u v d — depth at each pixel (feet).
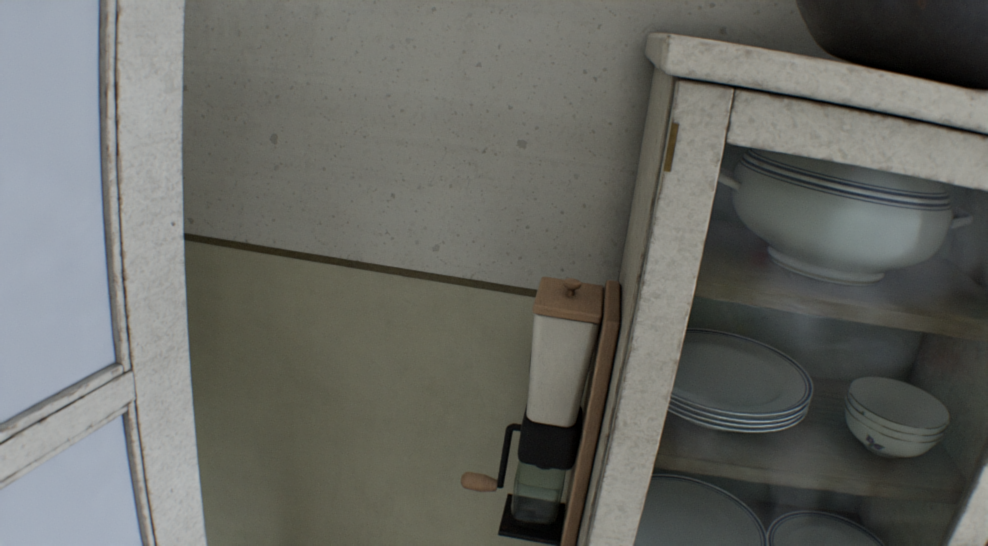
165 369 2.813
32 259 2.136
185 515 3.100
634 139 3.180
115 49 2.230
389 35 3.191
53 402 2.271
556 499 3.843
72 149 2.207
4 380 2.097
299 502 4.126
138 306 2.596
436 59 3.196
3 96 1.896
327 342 3.741
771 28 2.937
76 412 2.370
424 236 3.473
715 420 2.597
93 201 2.347
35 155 2.064
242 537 4.301
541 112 3.204
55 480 2.375
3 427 2.081
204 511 4.283
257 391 3.913
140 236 2.535
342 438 3.924
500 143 3.276
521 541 3.971
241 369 3.883
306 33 3.240
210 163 3.519
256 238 3.612
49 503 2.357
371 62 3.242
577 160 3.248
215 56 3.338
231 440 4.057
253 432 4.010
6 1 1.816
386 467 3.941
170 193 2.644
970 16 1.860
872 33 2.086
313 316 3.704
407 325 3.638
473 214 3.402
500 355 3.614
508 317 3.542
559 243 3.385
